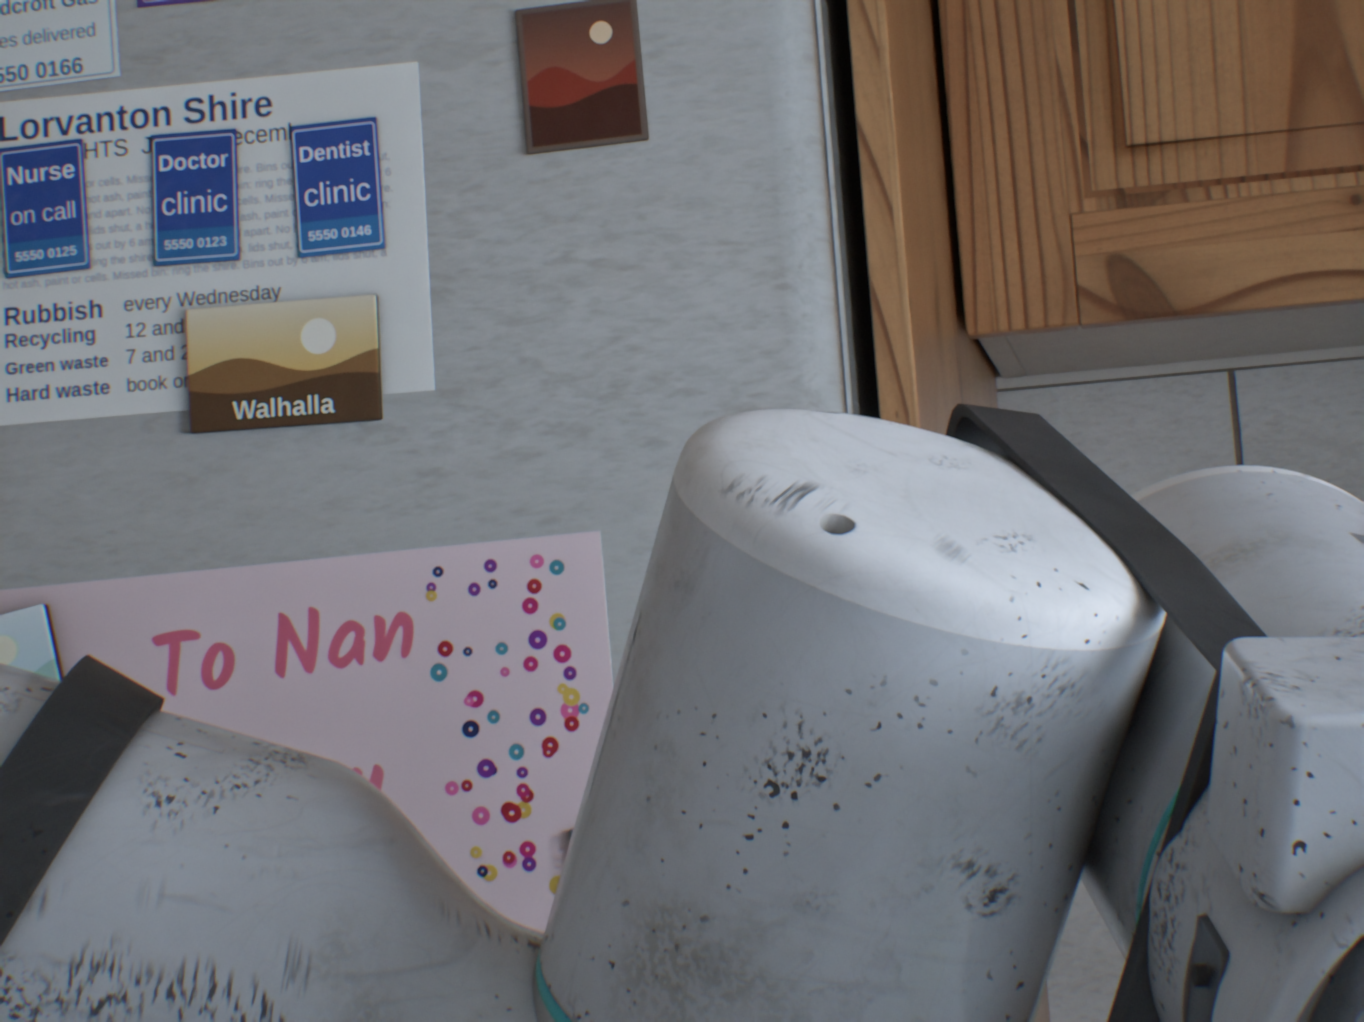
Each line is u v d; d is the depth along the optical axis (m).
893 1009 0.596
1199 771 0.575
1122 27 1.741
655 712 0.604
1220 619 0.593
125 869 0.615
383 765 1.382
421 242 1.408
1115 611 0.590
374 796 0.656
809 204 1.390
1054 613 0.580
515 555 1.384
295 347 1.407
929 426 1.497
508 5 1.416
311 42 1.428
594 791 0.625
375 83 1.420
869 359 1.528
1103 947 2.000
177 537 1.409
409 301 1.405
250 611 1.399
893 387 1.448
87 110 1.440
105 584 1.411
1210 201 1.723
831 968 0.592
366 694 1.387
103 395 1.422
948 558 0.580
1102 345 1.923
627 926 0.608
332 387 1.402
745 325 1.382
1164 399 2.036
